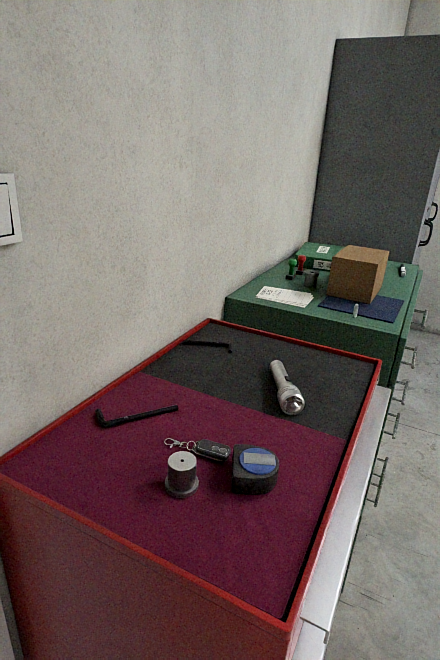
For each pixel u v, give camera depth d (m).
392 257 1.802
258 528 0.545
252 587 0.472
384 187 1.726
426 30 2.983
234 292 1.276
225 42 0.929
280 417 0.772
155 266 0.882
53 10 0.544
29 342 0.631
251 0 0.989
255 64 1.080
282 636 0.429
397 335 1.049
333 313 1.160
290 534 0.540
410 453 2.176
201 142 0.934
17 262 0.581
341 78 1.665
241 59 1.010
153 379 0.867
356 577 1.530
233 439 0.706
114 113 0.680
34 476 0.606
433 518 1.796
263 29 1.076
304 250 1.642
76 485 0.595
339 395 0.851
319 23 1.431
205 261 1.078
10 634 0.738
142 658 0.576
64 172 0.618
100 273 0.736
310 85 1.491
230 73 0.978
